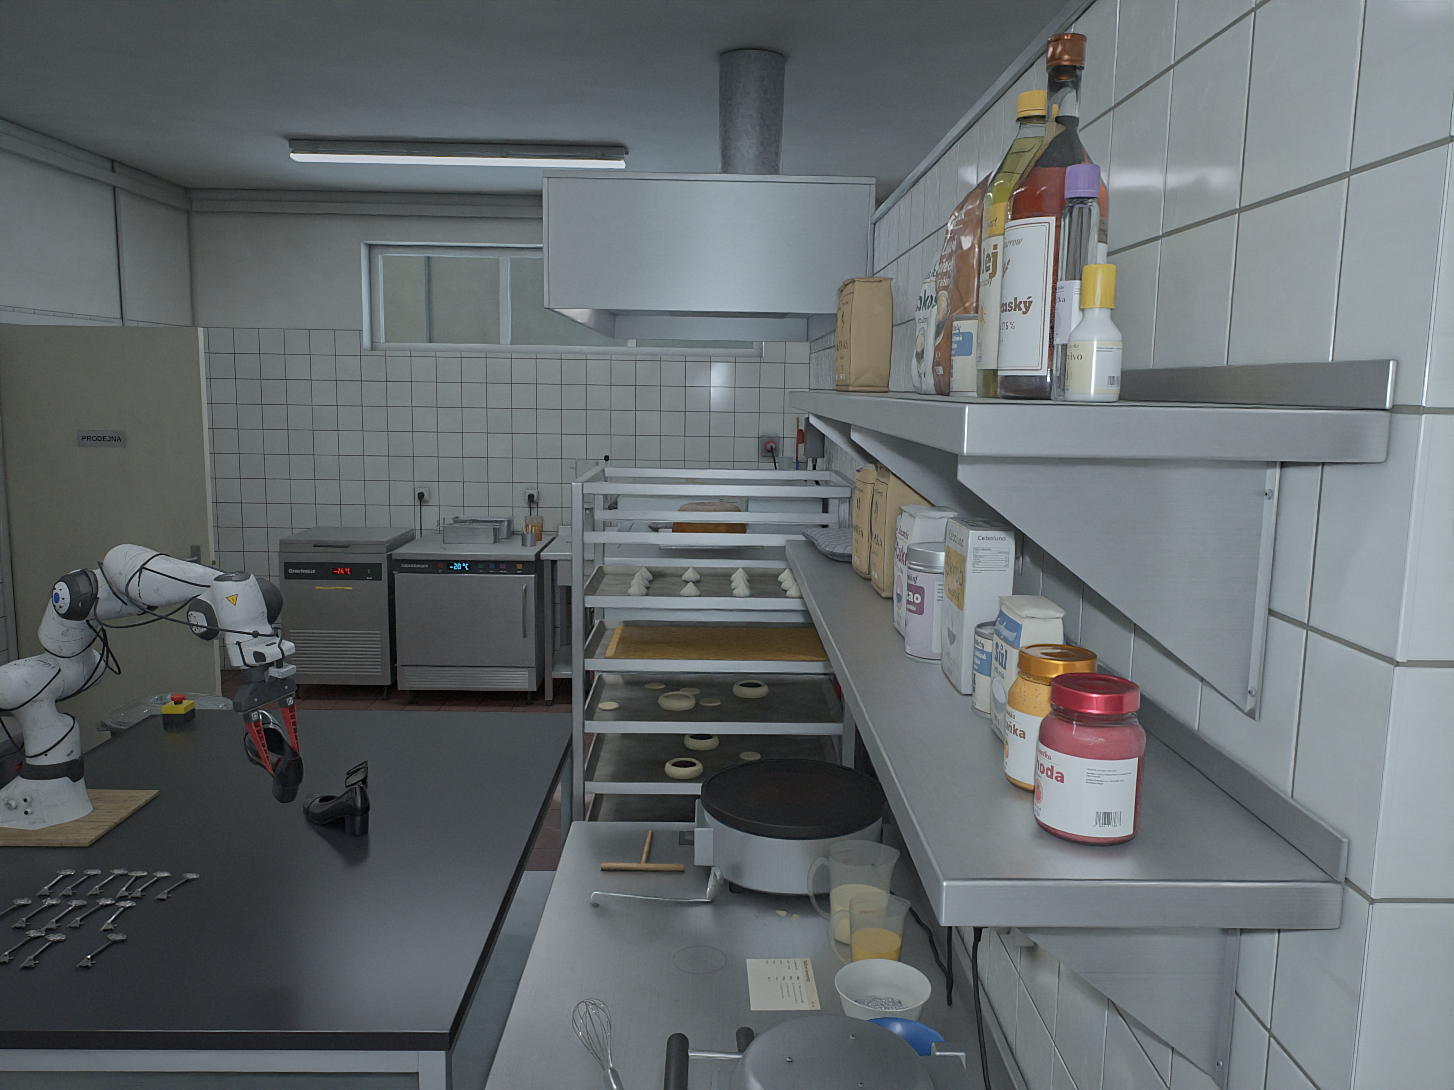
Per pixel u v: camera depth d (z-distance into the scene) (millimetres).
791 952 1806
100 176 5433
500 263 6647
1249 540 803
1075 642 1223
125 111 4557
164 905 2173
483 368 6567
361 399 6579
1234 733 848
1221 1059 853
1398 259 652
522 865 2444
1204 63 918
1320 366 724
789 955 1797
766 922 1906
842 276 2852
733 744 2761
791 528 3640
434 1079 1790
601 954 1790
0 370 4713
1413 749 657
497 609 6014
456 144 5046
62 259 5194
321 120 4656
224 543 6685
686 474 2742
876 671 1196
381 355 6545
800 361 6597
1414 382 636
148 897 2205
